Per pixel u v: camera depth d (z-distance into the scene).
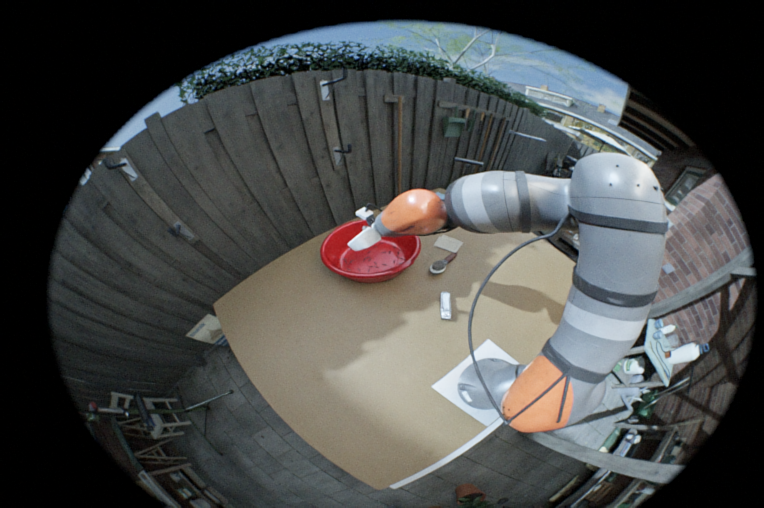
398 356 0.659
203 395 1.024
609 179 0.075
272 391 0.570
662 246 0.069
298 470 0.794
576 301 0.195
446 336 0.695
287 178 0.754
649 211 0.060
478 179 0.226
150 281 0.514
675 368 0.512
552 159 2.997
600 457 0.257
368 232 0.519
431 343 0.682
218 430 0.865
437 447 0.485
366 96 0.450
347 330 0.702
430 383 0.612
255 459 0.780
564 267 0.874
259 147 0.489
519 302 0.764
